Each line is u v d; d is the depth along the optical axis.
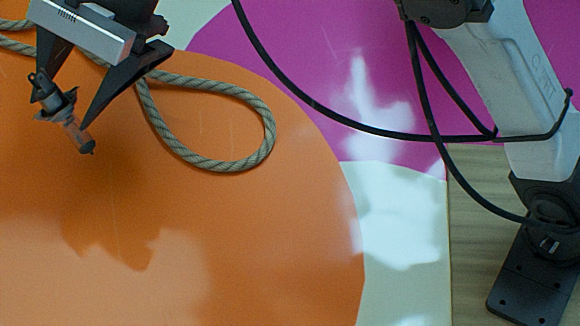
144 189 1.195
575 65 1.294
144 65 1.071
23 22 1.260
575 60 1.297
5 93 1.237
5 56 1.257
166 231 1.176
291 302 1.149
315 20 1.300
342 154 1.226
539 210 1.079
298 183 1.208
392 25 1.303
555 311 1.139
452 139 1.020
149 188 1.196
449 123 1.250
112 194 1.191
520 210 1.198
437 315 1.151
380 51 1.286
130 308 1.137
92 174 1.199
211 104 1.244
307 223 1.188
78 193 1.189
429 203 1.206
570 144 1.032
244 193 1.200
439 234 1.191
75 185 1.193
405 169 1.222
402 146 1.234
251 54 1.275
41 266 1.151
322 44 1.286
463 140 1.024
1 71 1.249
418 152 1.232
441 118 1.252
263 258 1.169
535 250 1.158
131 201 1.188
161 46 1.130
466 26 0.926
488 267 1.168
